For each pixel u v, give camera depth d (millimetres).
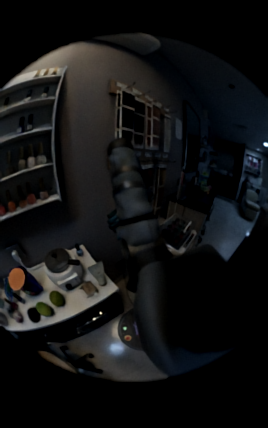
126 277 1085
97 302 288
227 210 2550
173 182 1129
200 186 1403
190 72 433
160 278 107
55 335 179
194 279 99
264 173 2061
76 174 432
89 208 541
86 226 561
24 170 223
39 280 302
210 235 1664
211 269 106
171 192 1171
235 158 3094
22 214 298
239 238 1453
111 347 339
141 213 207
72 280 307
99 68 205
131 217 205
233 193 3332
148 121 539
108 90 327
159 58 279
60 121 281
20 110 120
